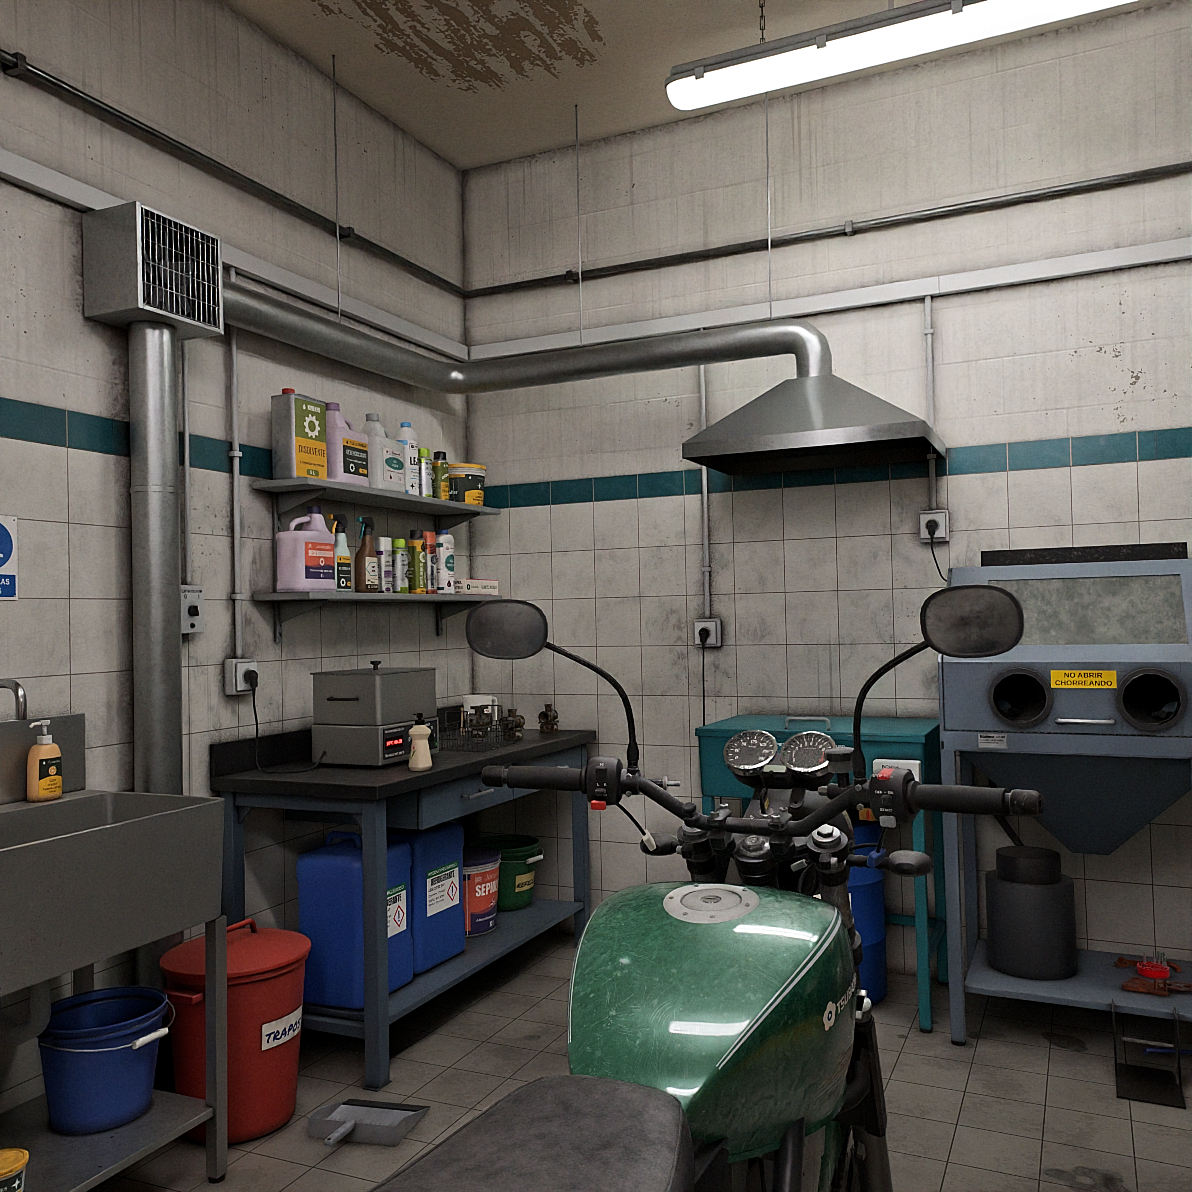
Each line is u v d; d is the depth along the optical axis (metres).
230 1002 2.686
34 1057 2.692
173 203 3.187
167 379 2.947
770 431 3.510
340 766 3.400
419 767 3.243
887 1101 2.864
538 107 4.125
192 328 3.004
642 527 4.294
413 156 4.345
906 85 3.888
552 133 4.345
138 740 2.908
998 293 3.747
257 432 3.474
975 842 3.704
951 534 3.795
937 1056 3.145
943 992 3.665
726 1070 1.113
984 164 3.772
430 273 4.335
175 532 2.955
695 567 4.197
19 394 2.710
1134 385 3.566
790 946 1.250
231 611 3.334
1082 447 3.620
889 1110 2.813
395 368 3.926
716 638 4.113
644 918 1.341
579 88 3.986
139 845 2.334
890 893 3.871
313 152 3.777
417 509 4.145
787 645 4.039
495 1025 3.447
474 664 4.618
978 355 3.772
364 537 3.734
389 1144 2.684
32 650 2.711
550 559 4.468
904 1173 2.503
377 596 3.624
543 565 4.481
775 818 1.486
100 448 2.911
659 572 4.261
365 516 3.731
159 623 2.911
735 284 4.149
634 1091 1.047
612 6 3.465
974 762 3.268
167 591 2.924
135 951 2.912
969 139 3.794
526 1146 0.968
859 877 3.523
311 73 3.783
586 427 4.413
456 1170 0.936
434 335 4.371
